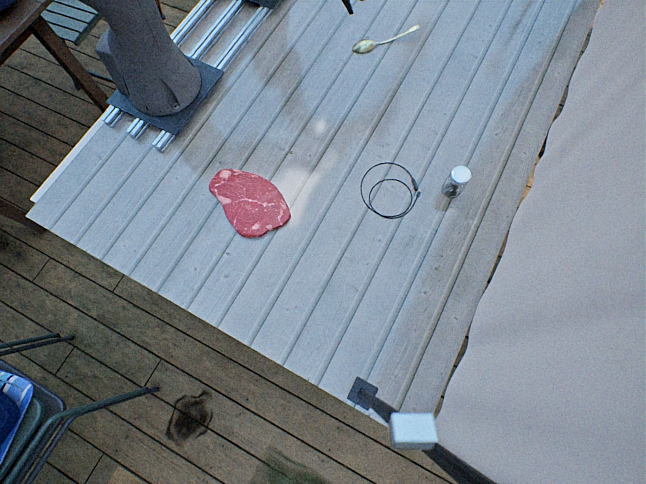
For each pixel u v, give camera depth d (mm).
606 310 452
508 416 547
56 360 1609
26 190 1899
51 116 2050
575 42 1180
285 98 1149
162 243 1003
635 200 501
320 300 936
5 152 1982
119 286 1710
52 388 1572
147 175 1076
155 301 1680
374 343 896
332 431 1478
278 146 1092
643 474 306
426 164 1054
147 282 968
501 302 776
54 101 2086
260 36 1238
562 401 442
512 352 643
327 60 1193
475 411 663
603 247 509
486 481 448
